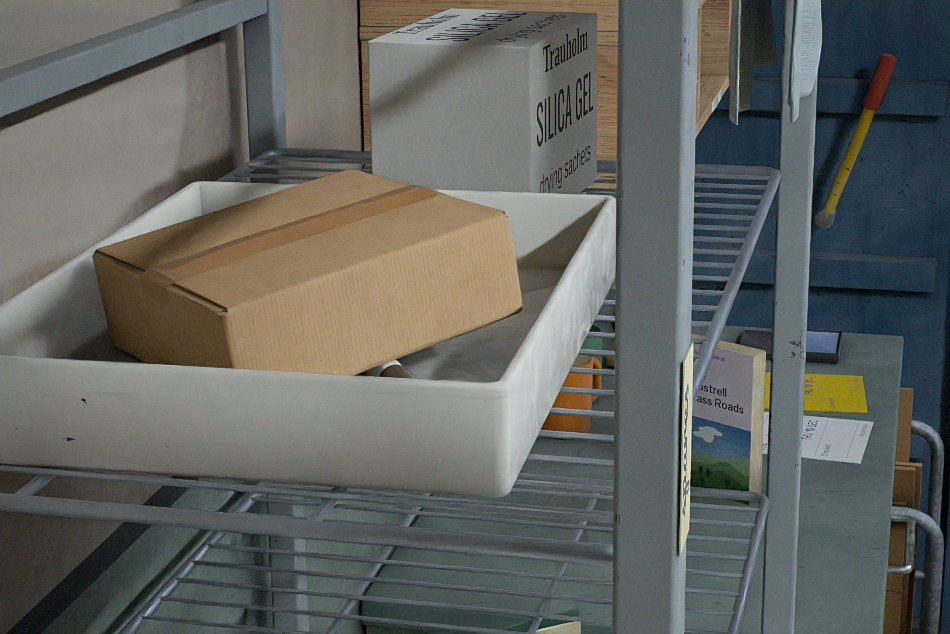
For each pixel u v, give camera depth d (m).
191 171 1.392
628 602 0.682
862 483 2.167
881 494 2.134
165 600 1.264
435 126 1.173
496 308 0.890
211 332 0.821
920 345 3.552
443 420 0.749
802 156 1.347
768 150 3.513
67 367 0.778
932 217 3.474
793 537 1.436
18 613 1.159
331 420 0.760
